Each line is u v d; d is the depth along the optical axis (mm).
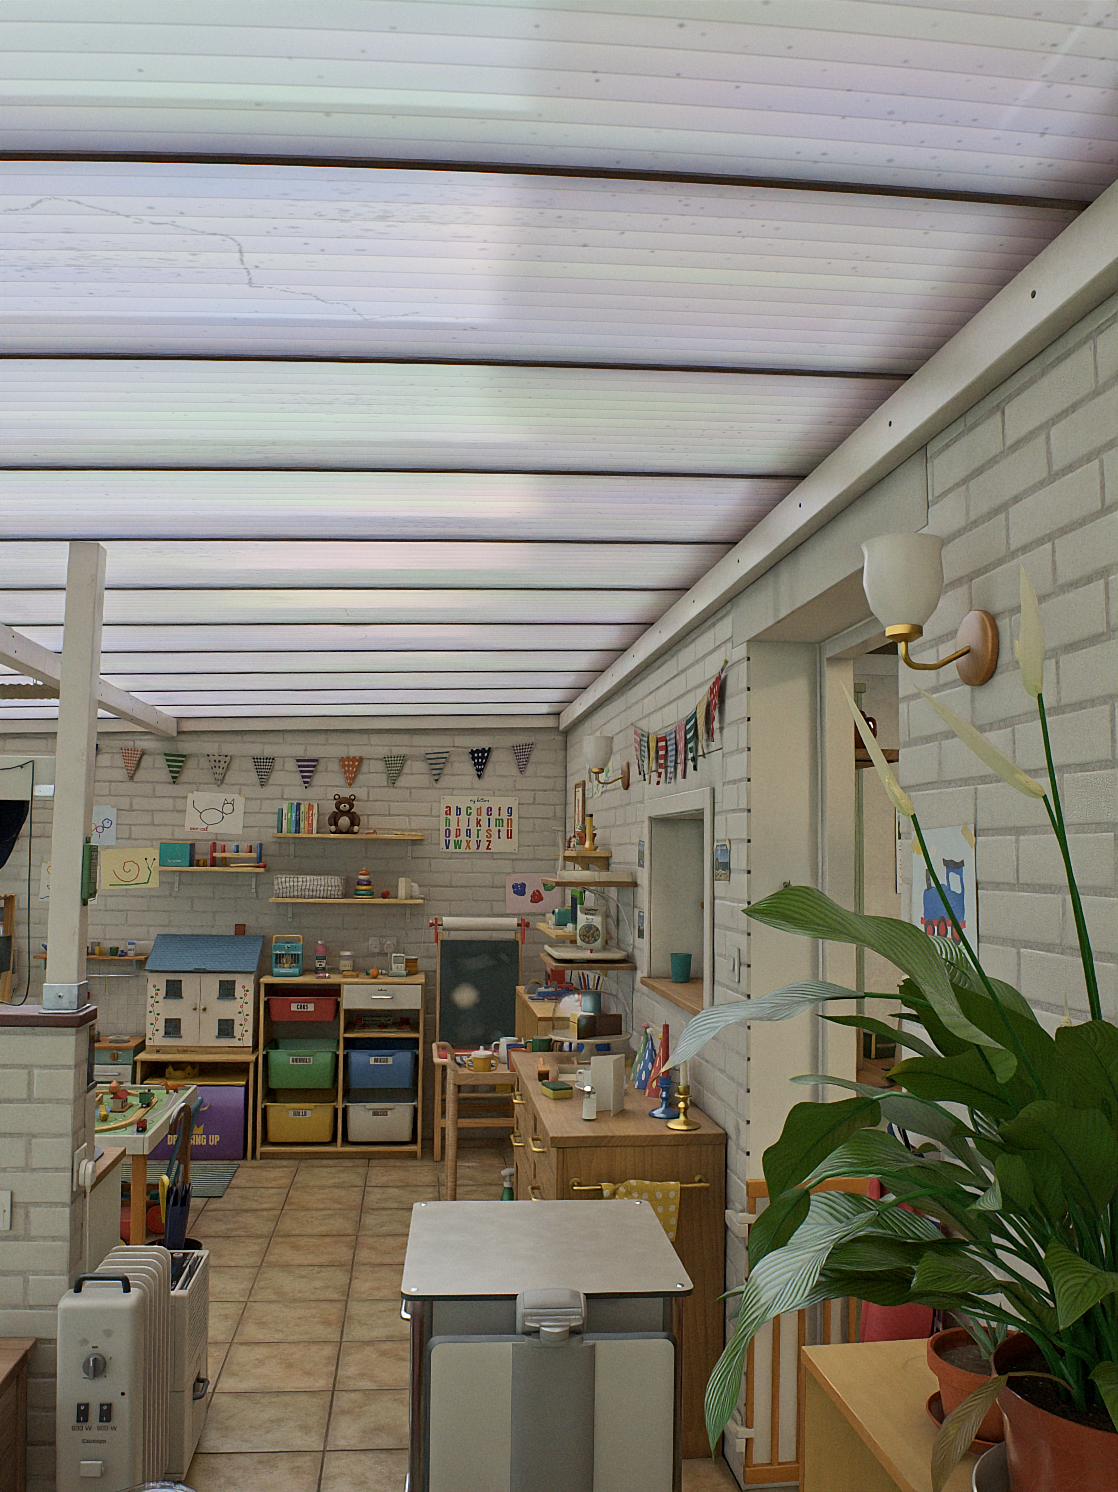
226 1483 2609
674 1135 2833
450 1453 1521
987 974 1573
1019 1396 955
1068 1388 962
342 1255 4191
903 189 1246
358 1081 5574
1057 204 1274
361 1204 4819
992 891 1569
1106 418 1317
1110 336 1306
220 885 5952
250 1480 2626
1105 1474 891
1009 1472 996
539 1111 3065
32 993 5790
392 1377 3199
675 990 3498
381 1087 5586
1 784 2532
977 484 1636
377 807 6085
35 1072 2446
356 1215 4666
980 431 1626
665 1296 1646
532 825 6173
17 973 5762
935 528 1770
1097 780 1325
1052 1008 1408
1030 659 831
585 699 5239
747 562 2654
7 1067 2442
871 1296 910
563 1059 3850
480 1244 1840
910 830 1845
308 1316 3618
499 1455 1526
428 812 6115
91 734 2570
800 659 2829
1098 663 1327
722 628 3040
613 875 4136
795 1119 1090
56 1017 2447
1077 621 1371
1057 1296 723
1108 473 1310
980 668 1584
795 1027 2742
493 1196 4969
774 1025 2737
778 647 2825
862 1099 1058
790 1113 1088
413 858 6085
